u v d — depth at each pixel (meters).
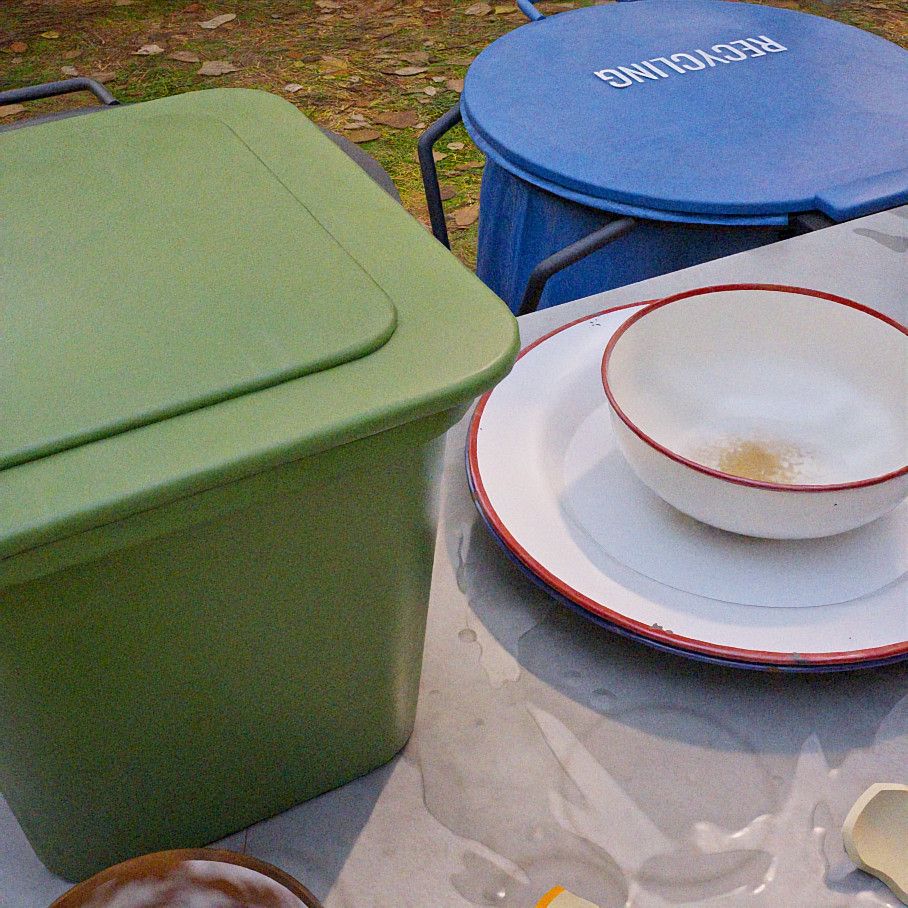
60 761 0.357
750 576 0.505
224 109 0.457
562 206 0.891
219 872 0.331
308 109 2.599
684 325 0.573
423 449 0.351
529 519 0.510
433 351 0.339
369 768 0.438
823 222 0.816
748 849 0.419
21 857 0.419
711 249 0.868
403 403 0.322
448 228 2.218
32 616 0.316
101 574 0.318
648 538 0.523
